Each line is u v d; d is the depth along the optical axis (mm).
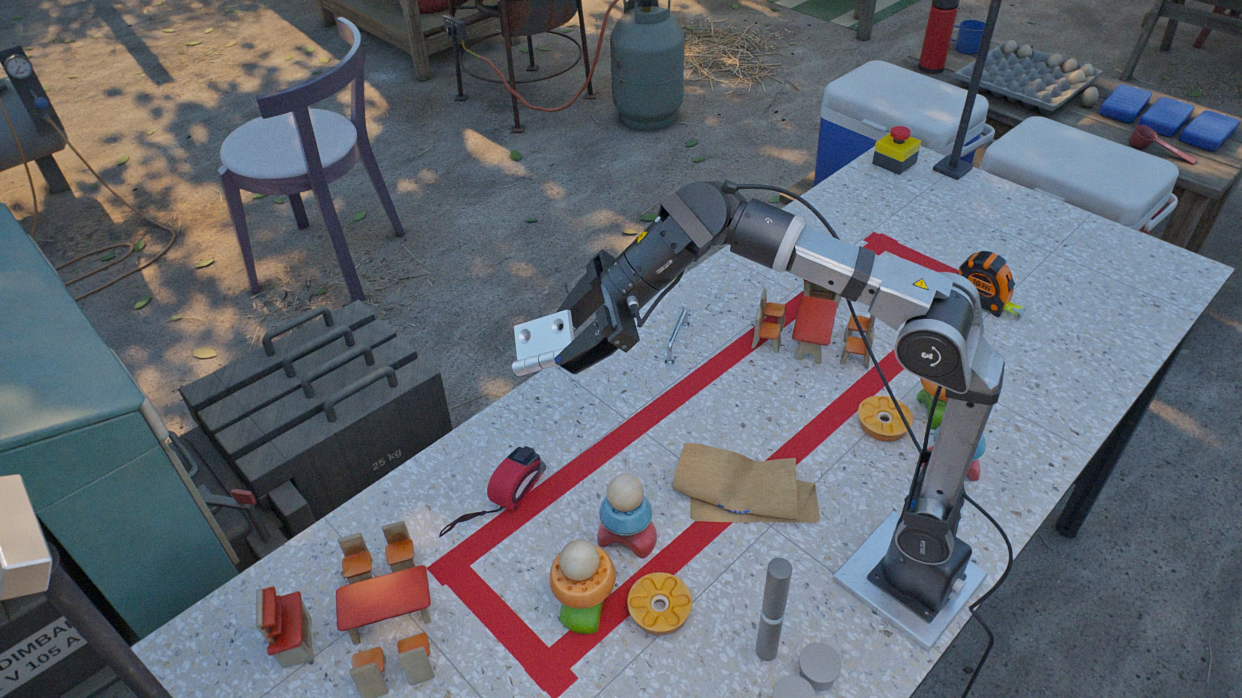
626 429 1276
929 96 2211
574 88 3868
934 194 1721
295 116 2301
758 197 3159
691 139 3490
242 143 2596
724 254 1592
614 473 1216
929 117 2129
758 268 1558
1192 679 1778
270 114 2256
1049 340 1395
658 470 1218
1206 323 2585
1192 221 2161
